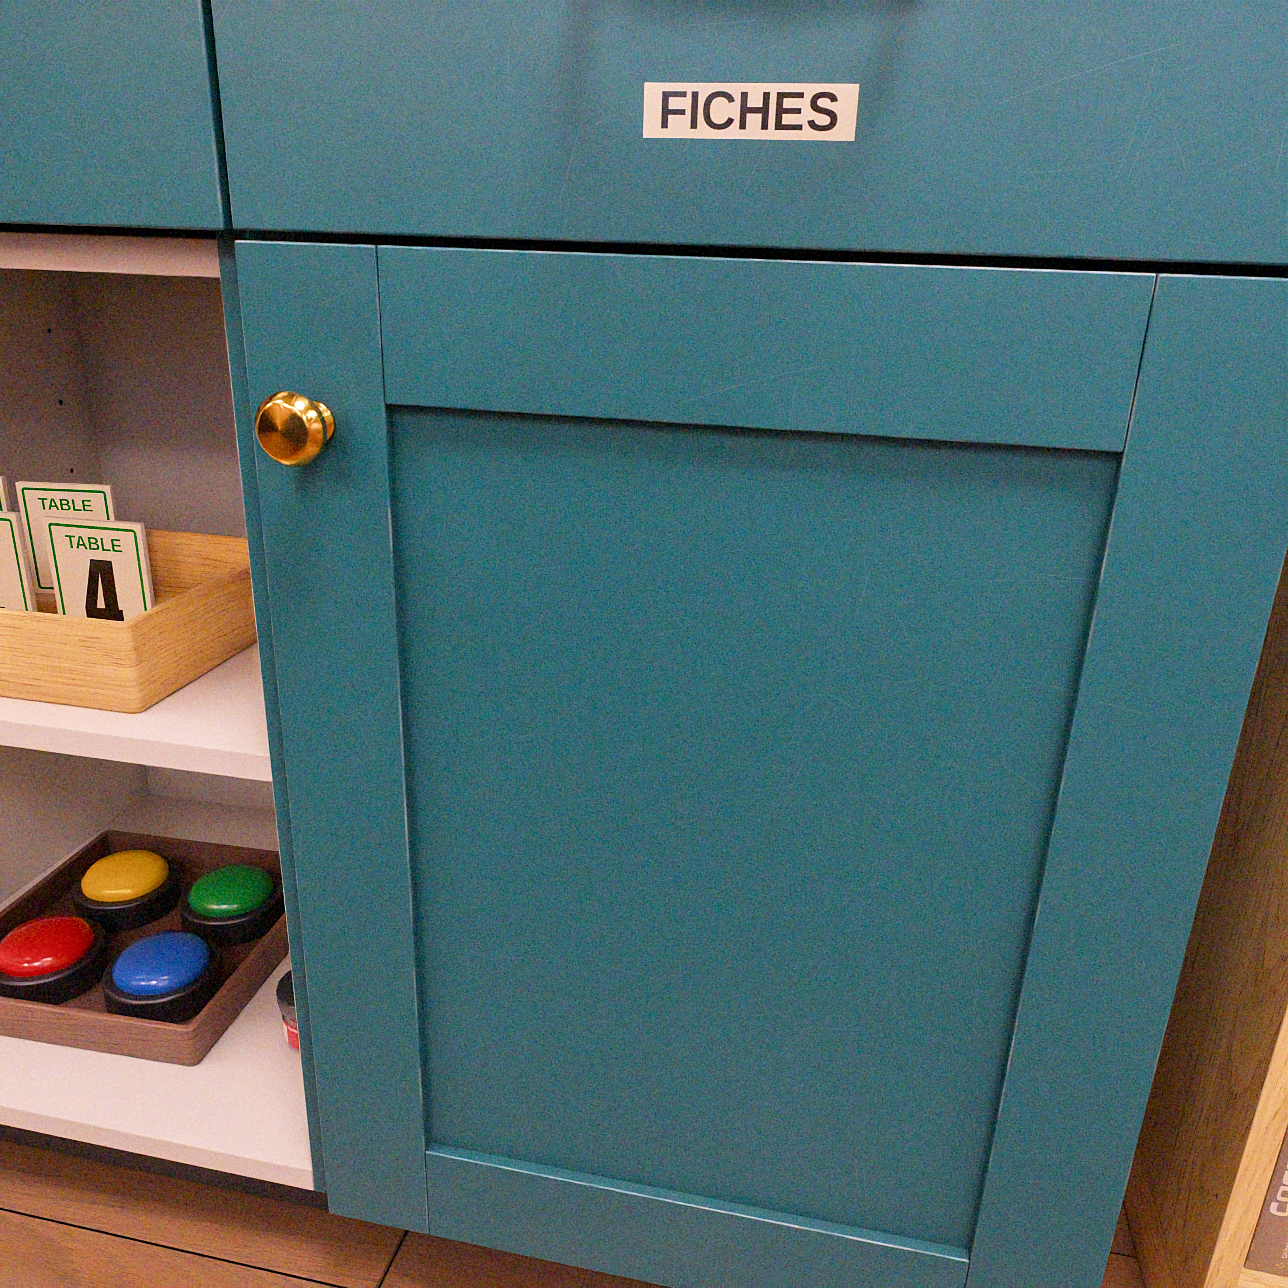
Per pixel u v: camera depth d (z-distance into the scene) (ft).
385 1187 2.198
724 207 1.425
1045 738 1.609
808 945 1.819
